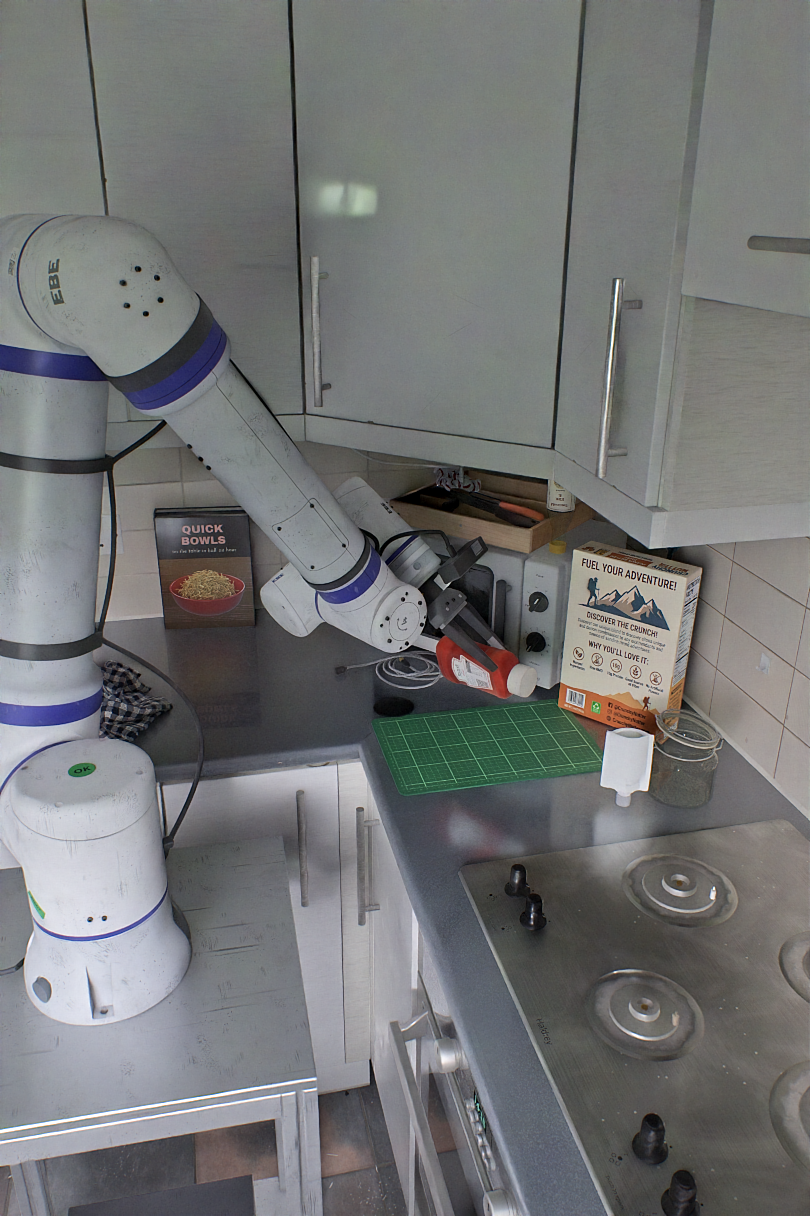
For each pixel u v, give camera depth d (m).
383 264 1.496
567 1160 0.912
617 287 1.117
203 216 1.518
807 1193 0.874
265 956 1.197
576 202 1.290
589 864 1.307
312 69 1.448
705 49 0.980
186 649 1.945
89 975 1.089
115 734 1.625
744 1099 0.966
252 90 1.465
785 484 1.186
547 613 1.710
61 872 1.033
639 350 1.151
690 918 1.206
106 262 0.896
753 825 1.391
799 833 1.374
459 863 1.321
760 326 1.095
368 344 1.560
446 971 1.138
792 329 1.106
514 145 1.325
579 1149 0.917
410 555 1.445
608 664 1.630
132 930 1.091
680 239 1.052
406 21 1.347
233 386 1.038
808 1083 0.982
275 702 1.741
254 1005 1.124
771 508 1.198
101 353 0.952
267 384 1.644
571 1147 0.925
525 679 1.460
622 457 1.221
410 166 1.417
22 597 1.095
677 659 1.559
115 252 0.899
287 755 1.591
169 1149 1.909
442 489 1.949
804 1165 0.898
